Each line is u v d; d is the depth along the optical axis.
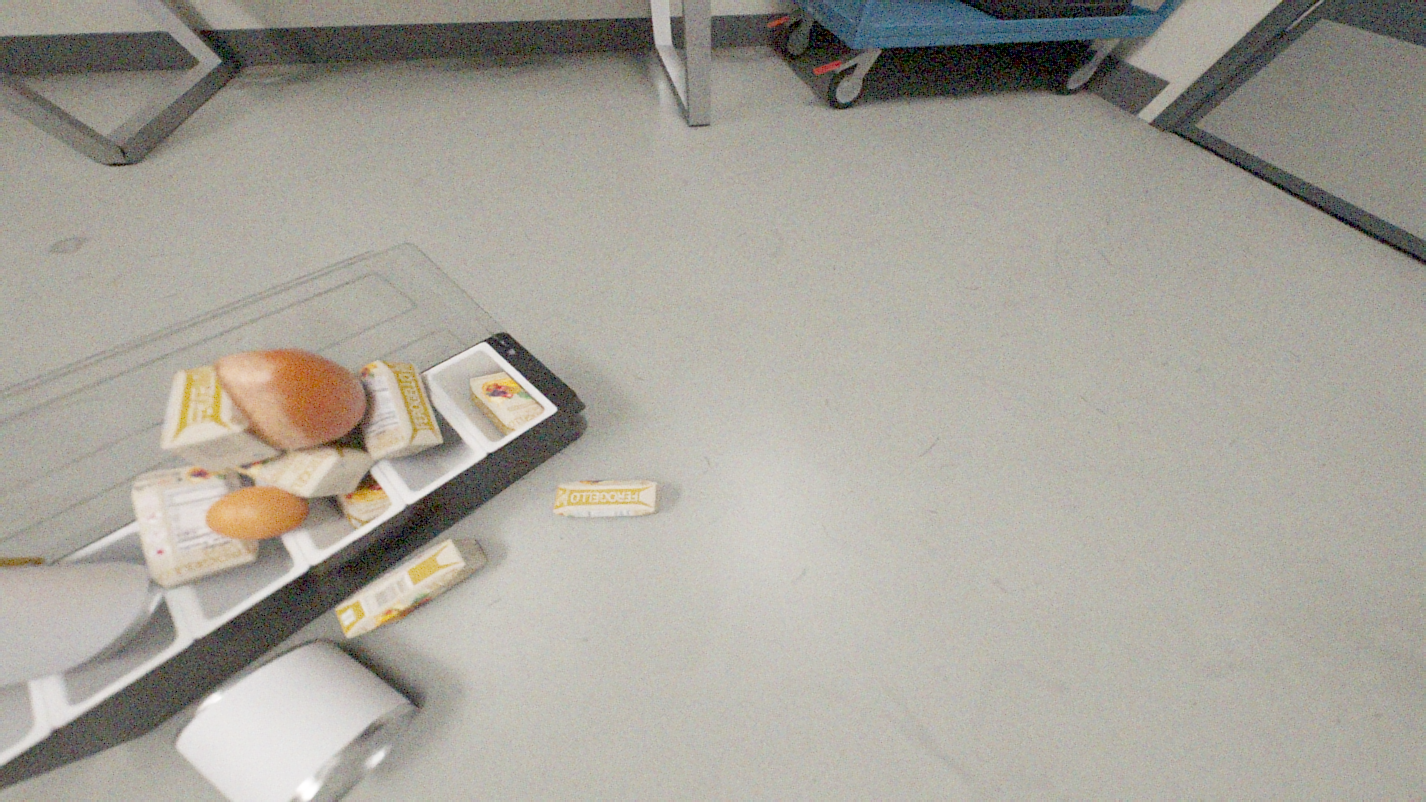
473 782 0.278
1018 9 0.803
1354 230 0.693
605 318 0.530
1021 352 0.515
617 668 0.316
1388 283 0.613
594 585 0.349
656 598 0.345
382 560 0.331
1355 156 0.676
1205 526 0.393
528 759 0.285
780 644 0.328
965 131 0.874
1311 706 0.314
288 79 0.939
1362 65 0.650
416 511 0.310
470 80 0.963
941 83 1.028
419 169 0.729
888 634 0.334
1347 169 0.686
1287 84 0.726
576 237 0.627
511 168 0.739
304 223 0.630
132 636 0.244
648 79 0.994
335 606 0.335
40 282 0.542
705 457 0.421
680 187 0.717
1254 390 0.490
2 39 0.856
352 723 0.250
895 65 1.093
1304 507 0.406
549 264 0.589
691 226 0.651
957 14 0.866
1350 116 0.672
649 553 0.365
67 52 0.893
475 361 0.386
